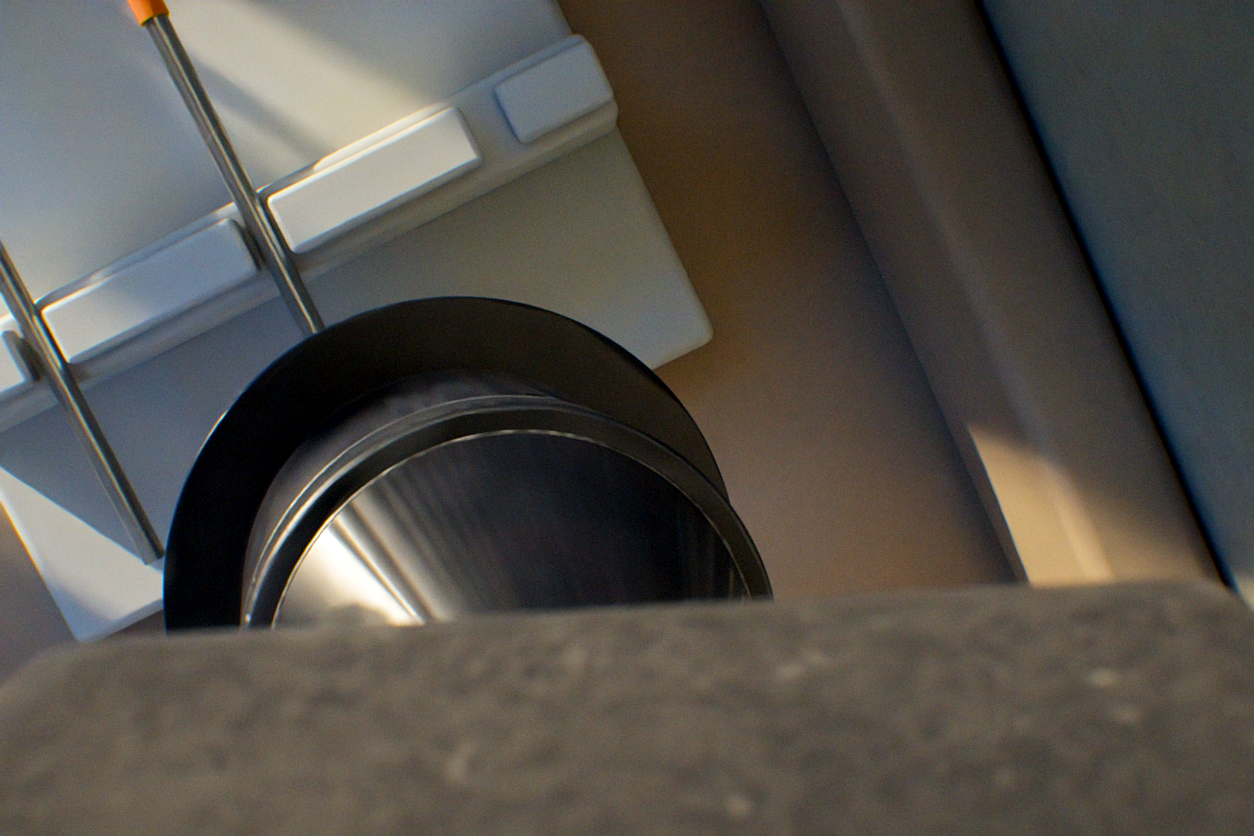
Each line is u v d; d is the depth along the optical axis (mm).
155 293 194
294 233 193
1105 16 146
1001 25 176
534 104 192
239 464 170
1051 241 178
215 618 171
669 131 225
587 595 112
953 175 177
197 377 219
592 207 218
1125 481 182
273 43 215
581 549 118
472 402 138
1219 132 134
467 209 218
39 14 213
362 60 215
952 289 185
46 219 217
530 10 215
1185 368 168
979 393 196
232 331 219
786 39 214
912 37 176
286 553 132
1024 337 180
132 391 219
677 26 224
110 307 194
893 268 214
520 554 117
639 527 125
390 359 172
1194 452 178
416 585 118
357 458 132
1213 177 139
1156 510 182
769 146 226
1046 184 178
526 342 175
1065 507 183
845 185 221
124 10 214
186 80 192
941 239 180
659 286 220
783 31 214
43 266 217
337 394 171
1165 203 153
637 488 132
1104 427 181
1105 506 182
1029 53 171
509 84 192
